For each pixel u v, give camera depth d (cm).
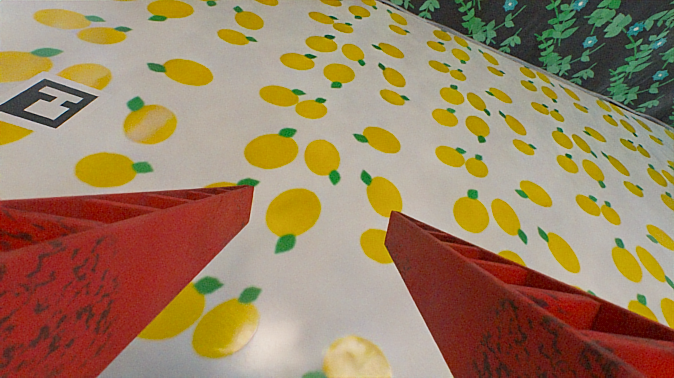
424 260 7.7
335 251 19.3
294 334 15.6
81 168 17.1
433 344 17.7
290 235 18.9
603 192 36.1
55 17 23.5
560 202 31.6
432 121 32.8
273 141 23.2
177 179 18.6
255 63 28.5
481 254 7.3
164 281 5.5
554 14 48.1
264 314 15.7
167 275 5.6
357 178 23.8
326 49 34.6
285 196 20.5
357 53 36.6
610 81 56.2
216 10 31.8
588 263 27.0
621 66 53.1
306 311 16.5
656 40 48.5
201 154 20.3
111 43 23.8
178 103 22.3
